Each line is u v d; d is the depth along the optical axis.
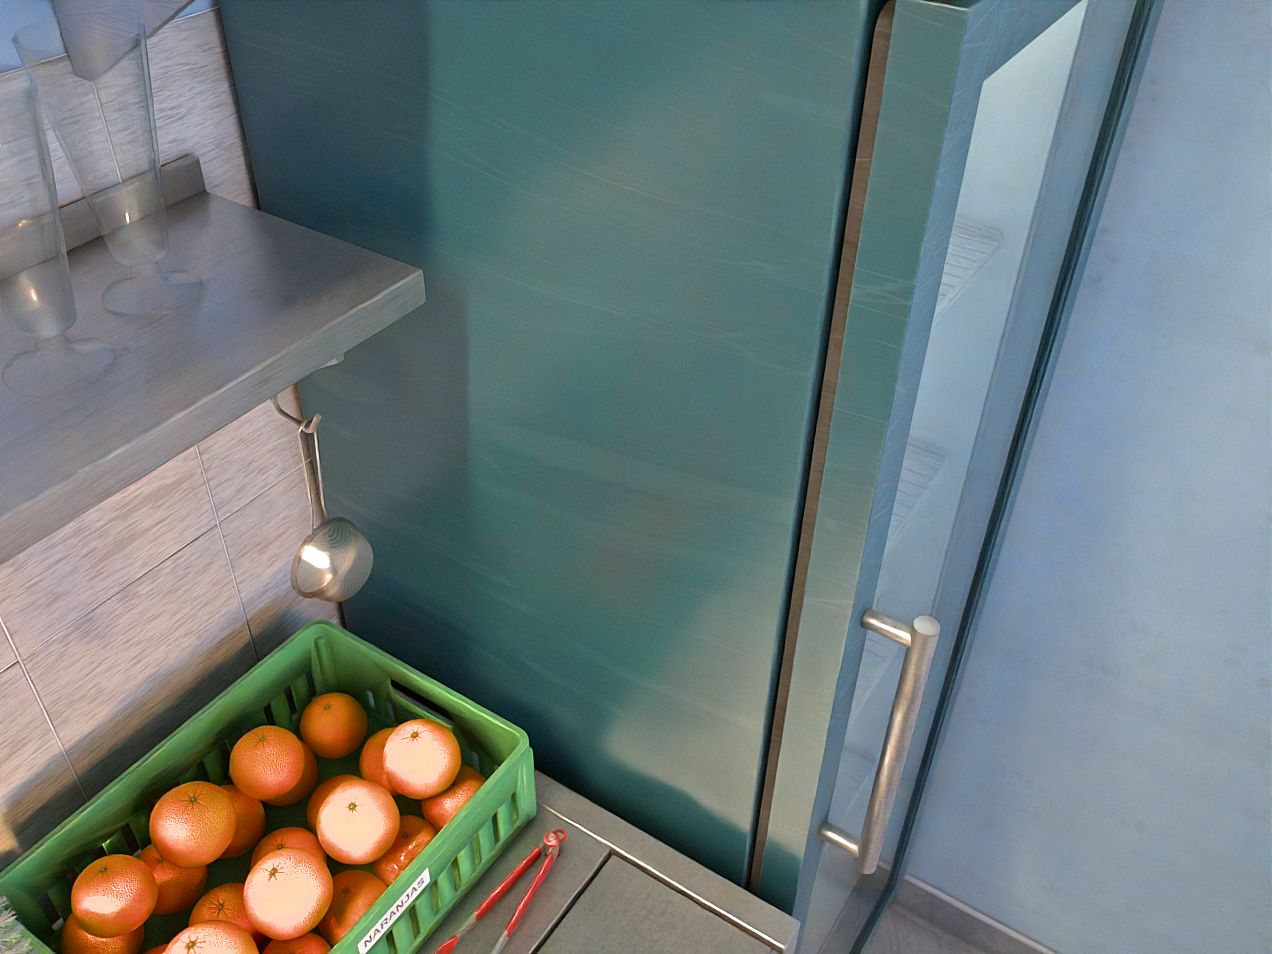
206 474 1.127
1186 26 1.098
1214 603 1.410
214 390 0.750
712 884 1.138
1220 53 1.094
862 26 0.643
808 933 1.364
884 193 0.689
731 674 1.018
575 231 0.844
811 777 1.033
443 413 1.053
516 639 1.189
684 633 1.025
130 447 0.706
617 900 1.128
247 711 1.188
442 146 0.874
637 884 1.142
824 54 0.663
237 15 0.925
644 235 0.809
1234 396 1.261
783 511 0.876
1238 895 1.637
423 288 0.891
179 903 1.068
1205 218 1.180
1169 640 1.475
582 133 0.792
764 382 0.819
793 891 1.148
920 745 1.616
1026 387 1.264
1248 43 1.077
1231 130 1.124
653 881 1.145
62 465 0.686
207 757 1.161
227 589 1.211
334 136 0.936
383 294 0.854
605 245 0.835
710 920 1.112
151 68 0.917
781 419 0.828
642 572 1.013
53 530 0.681
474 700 1.309
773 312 0.782
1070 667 1.589
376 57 0.863
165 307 0.832
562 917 1.121
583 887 1.141
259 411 1.156
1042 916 1.899
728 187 0.749
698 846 1.204
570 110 0.788
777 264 0.759
